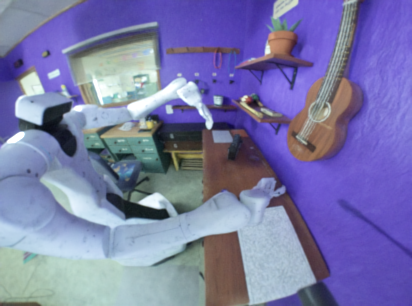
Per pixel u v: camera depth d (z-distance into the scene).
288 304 0.215
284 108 0.541
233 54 1.002
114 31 0.736
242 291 0.175
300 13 0.262
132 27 0.741
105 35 0.744
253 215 0.243
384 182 0.124
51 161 0.148
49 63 0.806
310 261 0.210
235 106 1.278
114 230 0.212
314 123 0.281
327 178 0.296
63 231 0.099
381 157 0.138
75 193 0.254
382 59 0.097
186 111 1.420
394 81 0.089
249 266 0.237
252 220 0.242
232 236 0.336
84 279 0.379
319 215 0.296
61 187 0.219
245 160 0.723
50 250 0.070
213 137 0.998
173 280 0.528
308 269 0.188
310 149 0.293
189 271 0.597
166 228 0.220
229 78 1.169
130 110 0.557
